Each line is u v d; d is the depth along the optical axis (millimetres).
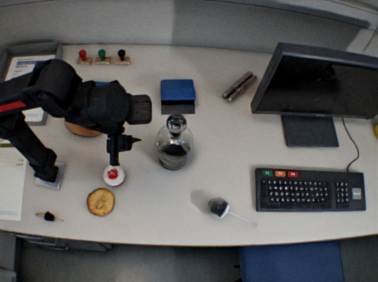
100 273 1536
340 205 991
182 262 1599
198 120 1102
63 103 468
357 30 1087
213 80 1177
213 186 1009
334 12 981
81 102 475
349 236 967
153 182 999
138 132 1065
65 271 1518
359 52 1207
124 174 1002
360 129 1150
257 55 1250
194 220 960
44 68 461
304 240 955
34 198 940
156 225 944
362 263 1642
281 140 1097
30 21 1062
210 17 1097
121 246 1607
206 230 950
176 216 961
